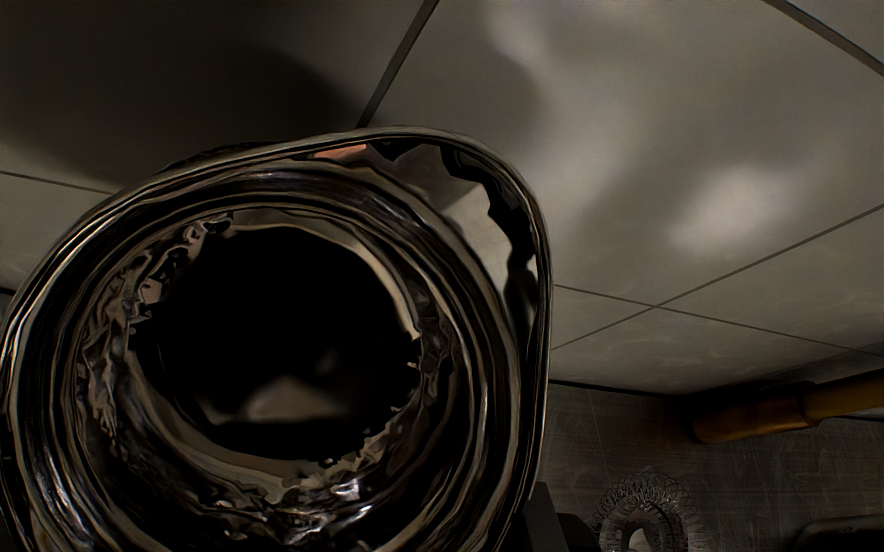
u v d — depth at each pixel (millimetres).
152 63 133
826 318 270
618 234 203
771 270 222
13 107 148
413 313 149
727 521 433
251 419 146
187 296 140
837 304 252
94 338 126
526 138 156
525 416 89
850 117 133
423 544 99
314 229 143
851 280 226
